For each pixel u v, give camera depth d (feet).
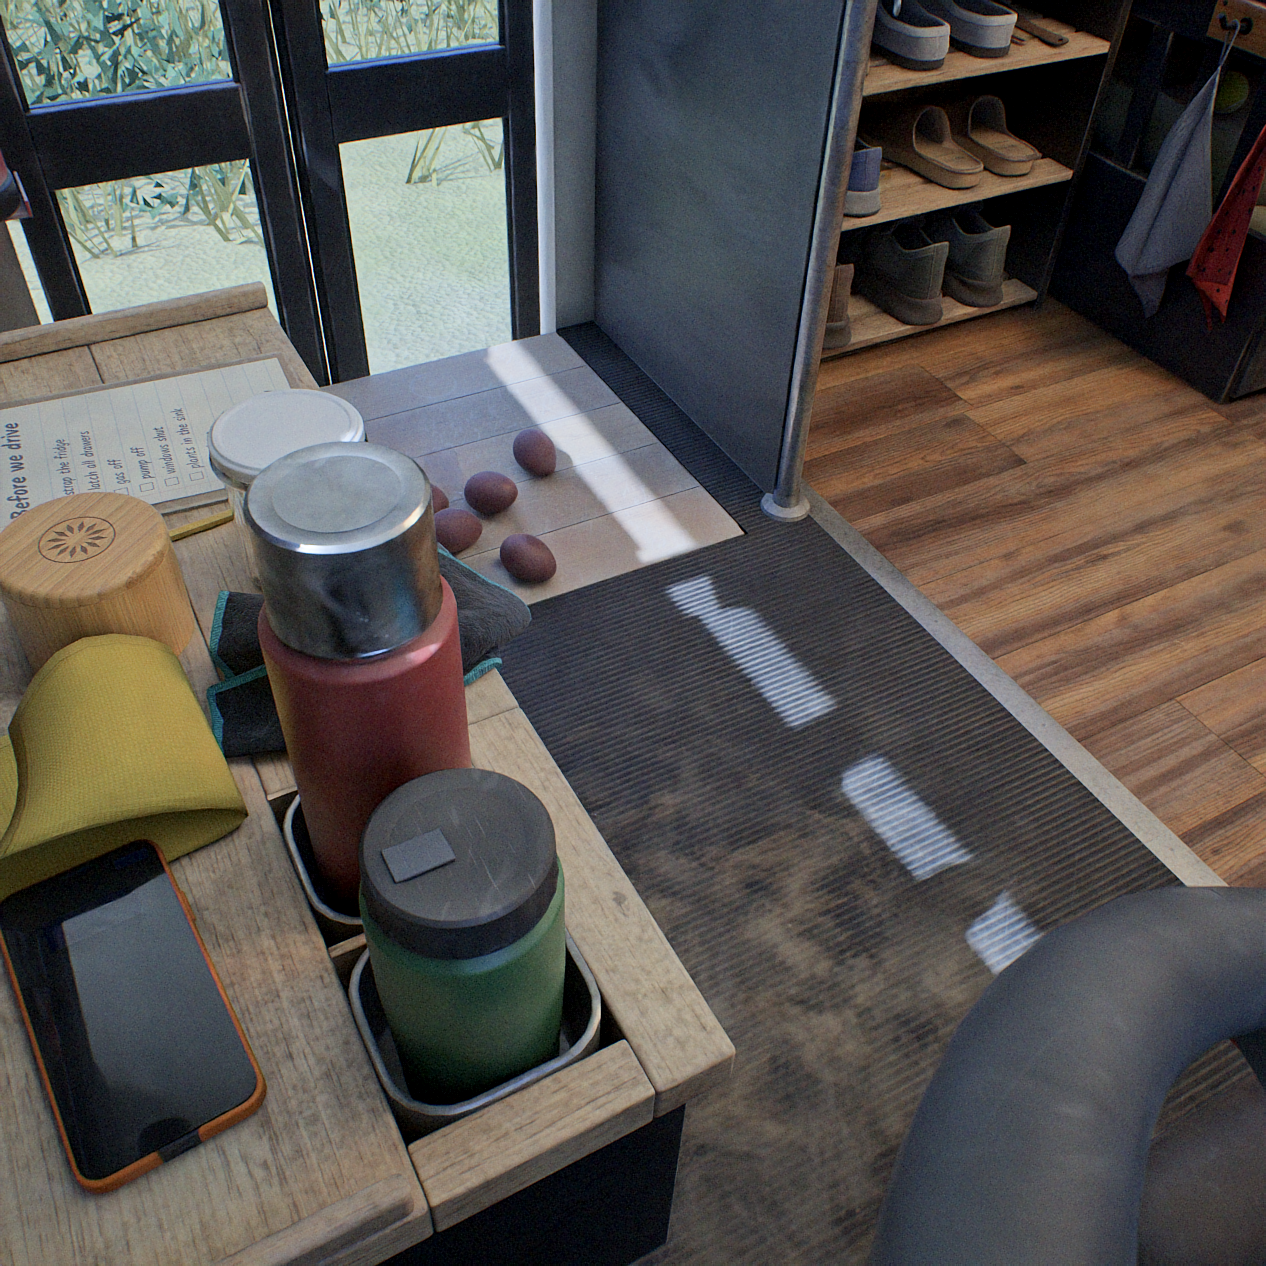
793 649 4.891
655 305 6.053
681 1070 1.647
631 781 4.361
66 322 2.918
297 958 1.753
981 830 4.250
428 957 1.422
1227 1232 1.709
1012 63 5.794
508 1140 1.569
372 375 6.298
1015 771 4.454
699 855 4.132
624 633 4.928
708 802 4.302
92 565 2.024
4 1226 1.473
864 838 4.208
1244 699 4.766
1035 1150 0.476
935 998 3.764
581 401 6.181
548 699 4.645
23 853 1.858
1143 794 4.394
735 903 3.996
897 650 4.907
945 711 4.666
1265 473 5.907
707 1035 1.686
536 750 2.058
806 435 5.274
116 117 5.028
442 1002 1.475
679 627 4.965
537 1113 1.597
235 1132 1.565
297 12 5.111
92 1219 1.482
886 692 4.731
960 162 6.241
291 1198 1.507
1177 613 5.128
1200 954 0.701
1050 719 4.649
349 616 1.446
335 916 1.795
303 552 1.377
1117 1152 0.503
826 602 5.108
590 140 6.082
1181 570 5.340
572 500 5.569
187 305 3.021
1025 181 6.348
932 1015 3.721
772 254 4.981
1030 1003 0.585
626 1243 2.076
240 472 2.087
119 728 1.866
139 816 1.793
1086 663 4.887
